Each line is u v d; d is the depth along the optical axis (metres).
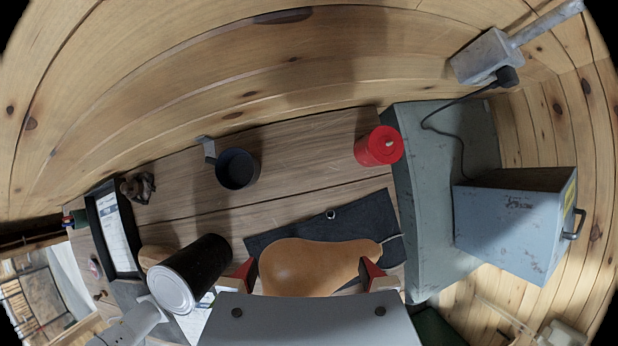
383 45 0.184
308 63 0.210
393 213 0.422
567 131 0.157
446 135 0.437
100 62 0.074
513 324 0.300
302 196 0.421
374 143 0.321
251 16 0.118
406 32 0.155
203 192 0.415
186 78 0.166
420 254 0.440
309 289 0.123
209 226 0.417
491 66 0.135
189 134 0.342
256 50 0.161
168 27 0.089
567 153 0.172
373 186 0.424
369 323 0.074
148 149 0.330
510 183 0.252
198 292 0.241
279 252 0.137
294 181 0.420
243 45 0.148
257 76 0.214
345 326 0.074
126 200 0.394
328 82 0.276
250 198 0.418
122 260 0.404
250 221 0.419
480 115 0.439
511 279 0.417
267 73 0.213
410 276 0.498
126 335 0.227
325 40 0.167
